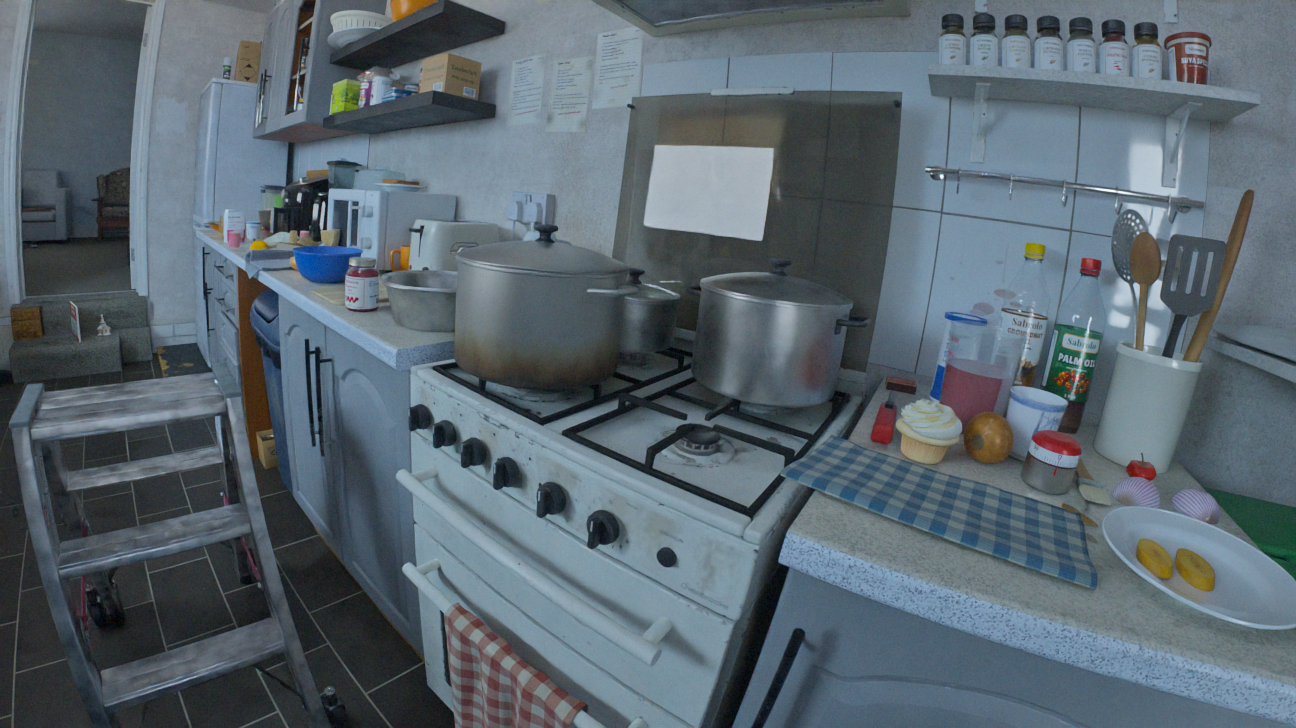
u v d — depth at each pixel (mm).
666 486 497
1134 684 211
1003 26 668
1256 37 384
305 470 1299
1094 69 527
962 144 741
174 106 2629
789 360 659
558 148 1358
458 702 656
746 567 423
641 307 887
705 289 746
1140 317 458
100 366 2265
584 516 552
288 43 2028
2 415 1544
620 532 519
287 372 1331
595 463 539
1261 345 347
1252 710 132
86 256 3719
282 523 1490
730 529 434
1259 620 160
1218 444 462
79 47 4469
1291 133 368
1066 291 641
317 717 739
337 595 1228
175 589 1058
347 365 1004
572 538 567
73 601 537
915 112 789
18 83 1823
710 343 729
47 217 4083
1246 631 170
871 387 874
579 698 579
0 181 1852
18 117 1881
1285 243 390
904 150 810
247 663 689
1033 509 383
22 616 744
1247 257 435
